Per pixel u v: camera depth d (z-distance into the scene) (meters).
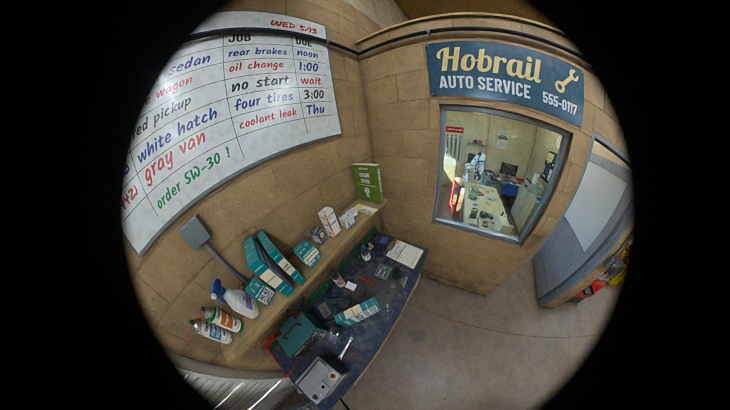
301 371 0.363
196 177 0.178
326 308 0.760
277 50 0.214
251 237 0.395
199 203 0.206
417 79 0.544
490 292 1.127
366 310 0.620
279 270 0.469
